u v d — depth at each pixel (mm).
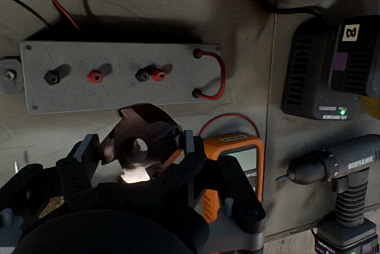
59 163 194
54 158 375
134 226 109
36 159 367
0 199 163
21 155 360
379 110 520
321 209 605
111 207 155
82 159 204
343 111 475
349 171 534
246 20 449
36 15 320
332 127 572
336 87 435
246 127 489
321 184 591
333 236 567
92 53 330
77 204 145
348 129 591
